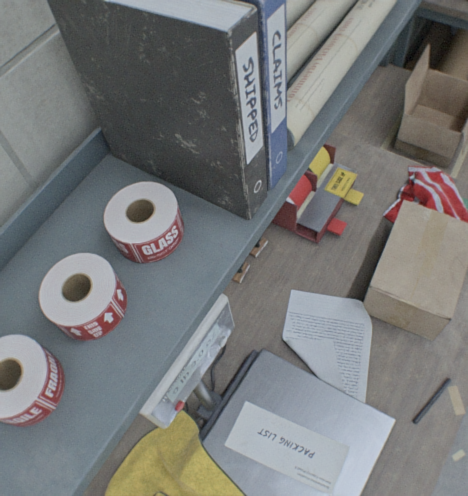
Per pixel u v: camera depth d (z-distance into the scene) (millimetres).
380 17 804
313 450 912
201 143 551
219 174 584
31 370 497
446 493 1625
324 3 806
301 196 1223
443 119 1854
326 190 1266
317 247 1252
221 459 921
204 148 556
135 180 696
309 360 1075
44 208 659
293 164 683
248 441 934
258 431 943
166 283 599
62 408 524
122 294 571
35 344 514
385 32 839
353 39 750
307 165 705
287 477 891
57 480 481
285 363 1016
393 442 974
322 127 718
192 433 1004
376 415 937
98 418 515
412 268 1037
